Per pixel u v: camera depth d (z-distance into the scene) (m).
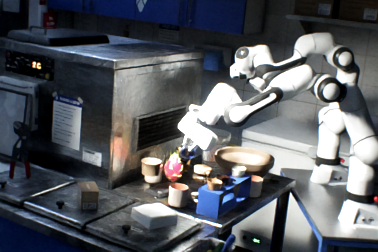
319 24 4.246
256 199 2.637
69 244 2.142
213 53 4.606
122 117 2.620
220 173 2.944
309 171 3.311
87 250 2.096
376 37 4.049
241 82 4.655
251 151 2.953
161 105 2.862
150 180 2.706
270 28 4.451
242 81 4.649
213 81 4.789
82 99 2.630
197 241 2.169
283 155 3.825
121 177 2.706
